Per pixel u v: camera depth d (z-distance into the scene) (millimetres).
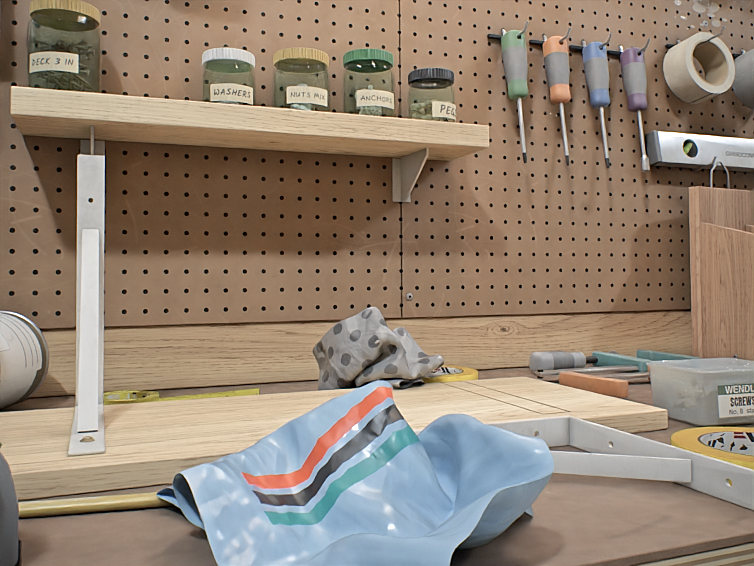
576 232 1136
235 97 854
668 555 372
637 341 1179
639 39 1197
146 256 893
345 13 1003
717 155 1215
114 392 807
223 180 932
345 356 802
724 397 659
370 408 430
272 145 920
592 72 1106
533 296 1102
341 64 998
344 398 443
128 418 629
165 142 895
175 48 915
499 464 367
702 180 1238
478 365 1067
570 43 1144
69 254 861
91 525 412
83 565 355
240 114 825
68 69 782
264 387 918
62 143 862
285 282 958
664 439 616
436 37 1055
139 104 784
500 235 1084
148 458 490
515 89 1044
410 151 971
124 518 423
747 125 1282
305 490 415
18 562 353
